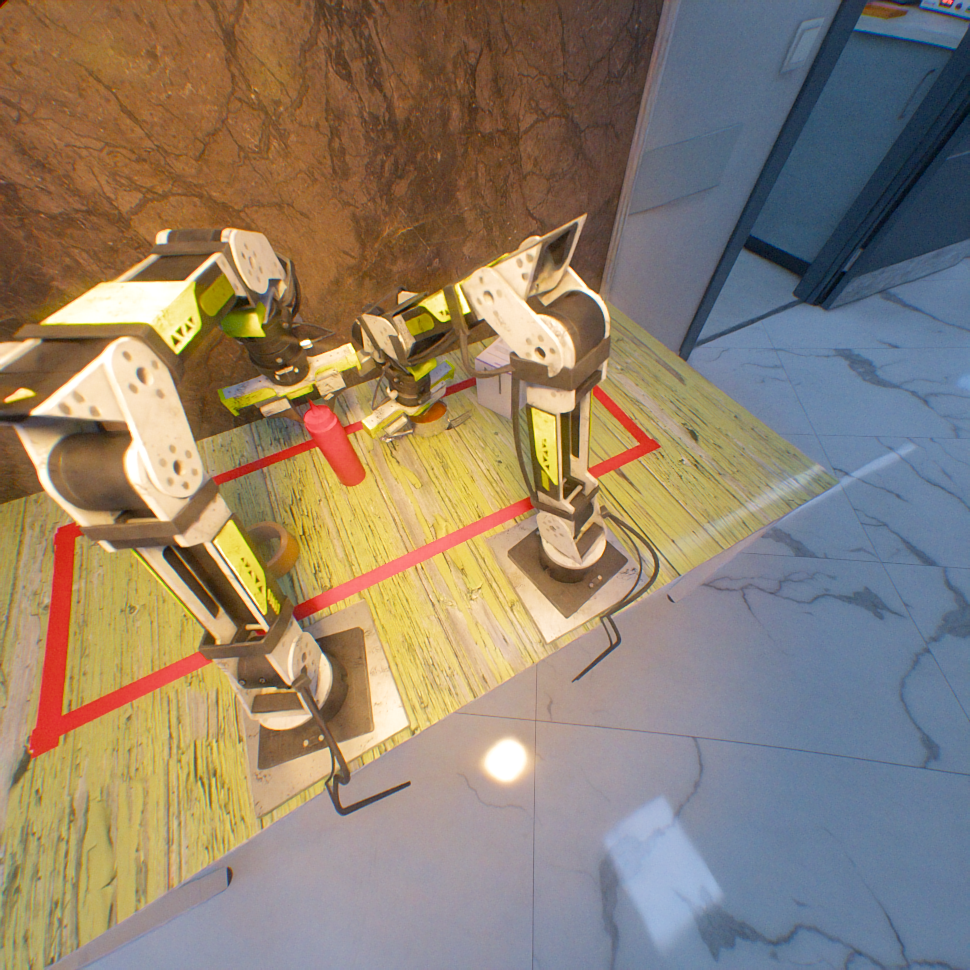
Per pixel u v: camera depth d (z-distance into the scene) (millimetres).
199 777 513
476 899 958
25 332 259
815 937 922
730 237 1500
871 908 946
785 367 1954
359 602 615
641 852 995
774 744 1109
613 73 704
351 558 674
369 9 522
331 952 925
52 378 231
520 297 306
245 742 531
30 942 443
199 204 574
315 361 542
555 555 560
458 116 639
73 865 475
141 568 675
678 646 1254
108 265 579
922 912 942
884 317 2132
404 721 524
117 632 617
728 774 1074
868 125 1892
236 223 605
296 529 708
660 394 870
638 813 1034
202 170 552
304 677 423
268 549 687
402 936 932
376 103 583
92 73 465
